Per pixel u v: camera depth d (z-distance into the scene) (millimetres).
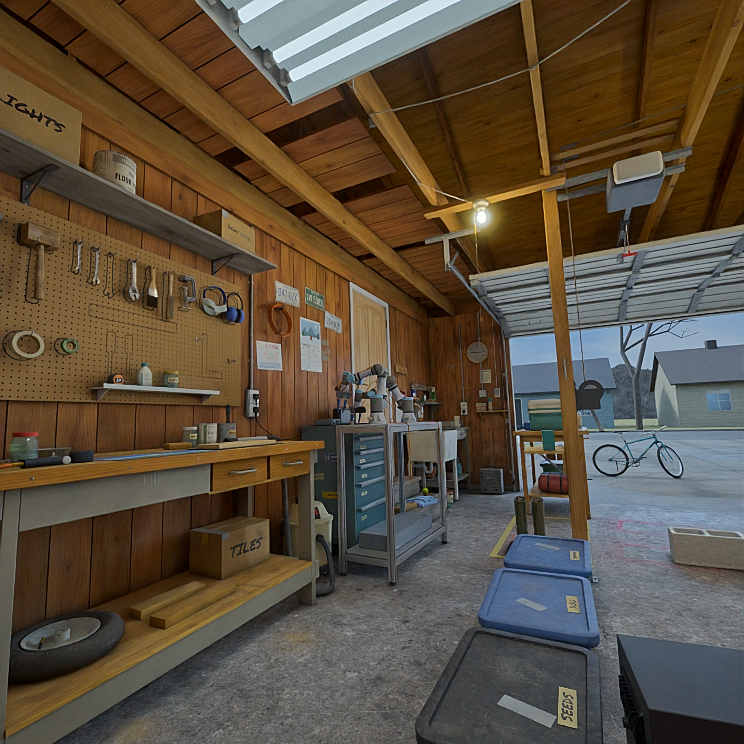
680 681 944
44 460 1239
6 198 1629
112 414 1957
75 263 1839
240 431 2688
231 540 2144
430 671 1655
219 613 1708
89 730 1390
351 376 3005
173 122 2355
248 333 2830
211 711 1463
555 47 3096
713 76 1922
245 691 1567
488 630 1411
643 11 2842
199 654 1832
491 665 1225
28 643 1391
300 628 2036
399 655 1775
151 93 2147
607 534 3457
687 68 3125
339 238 3909
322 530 2682
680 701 879
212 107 2112
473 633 1395
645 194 2590
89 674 1305
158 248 2254
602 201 4317
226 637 1972
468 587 2465
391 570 2546
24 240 1640
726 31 1728
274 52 1637
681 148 2479
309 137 2515
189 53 1924
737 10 1614
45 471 1158
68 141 1634
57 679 1284
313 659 1765
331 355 3782
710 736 823
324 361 3666
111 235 2024
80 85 1953
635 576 2550
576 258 3522
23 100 1512
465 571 2724
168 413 2225
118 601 1852
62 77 1884
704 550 2683
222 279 2657
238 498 2591
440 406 6188
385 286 5055
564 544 2350
